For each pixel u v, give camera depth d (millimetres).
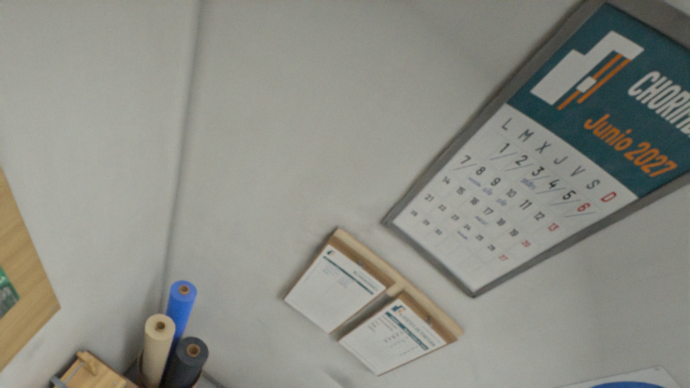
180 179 776
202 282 1166
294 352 1099
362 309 667
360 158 394
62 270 668
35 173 401
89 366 914
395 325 612
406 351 636
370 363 784
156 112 487
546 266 254
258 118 466
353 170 425
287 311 950
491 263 328
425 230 397
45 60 252
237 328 1263
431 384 654
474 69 172
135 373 1979
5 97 260
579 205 174
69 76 295
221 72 416
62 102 326
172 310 1012
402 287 527
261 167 574
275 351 1191
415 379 696
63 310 798
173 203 878
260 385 1522
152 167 640
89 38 261
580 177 156
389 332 644
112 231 722
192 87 483
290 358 1149
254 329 1179
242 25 311
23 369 819
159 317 991
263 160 554
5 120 287
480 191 270
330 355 948
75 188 501
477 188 271
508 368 417
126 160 548
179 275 1233
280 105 411
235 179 656
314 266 688
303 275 743
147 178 661
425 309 506
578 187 164
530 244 255
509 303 343
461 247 358
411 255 465
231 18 308
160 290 1412
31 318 666
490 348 432
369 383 884
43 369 929
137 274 1054
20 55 226
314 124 401
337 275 652
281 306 953
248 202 695
